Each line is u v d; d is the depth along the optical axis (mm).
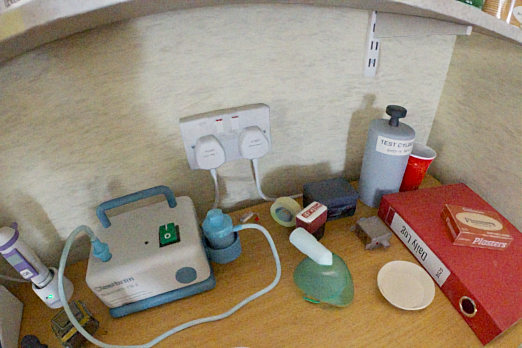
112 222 357
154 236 338
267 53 352
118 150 355
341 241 476
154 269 318
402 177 502
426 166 511
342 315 377
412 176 532
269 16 310
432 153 520
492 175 508
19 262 278
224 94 373
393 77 469
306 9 319
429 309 385
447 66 491
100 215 330
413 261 449
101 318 352
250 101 400
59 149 303
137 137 357
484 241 400
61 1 85
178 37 283
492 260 393
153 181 422
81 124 298
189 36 288
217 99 375
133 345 323
